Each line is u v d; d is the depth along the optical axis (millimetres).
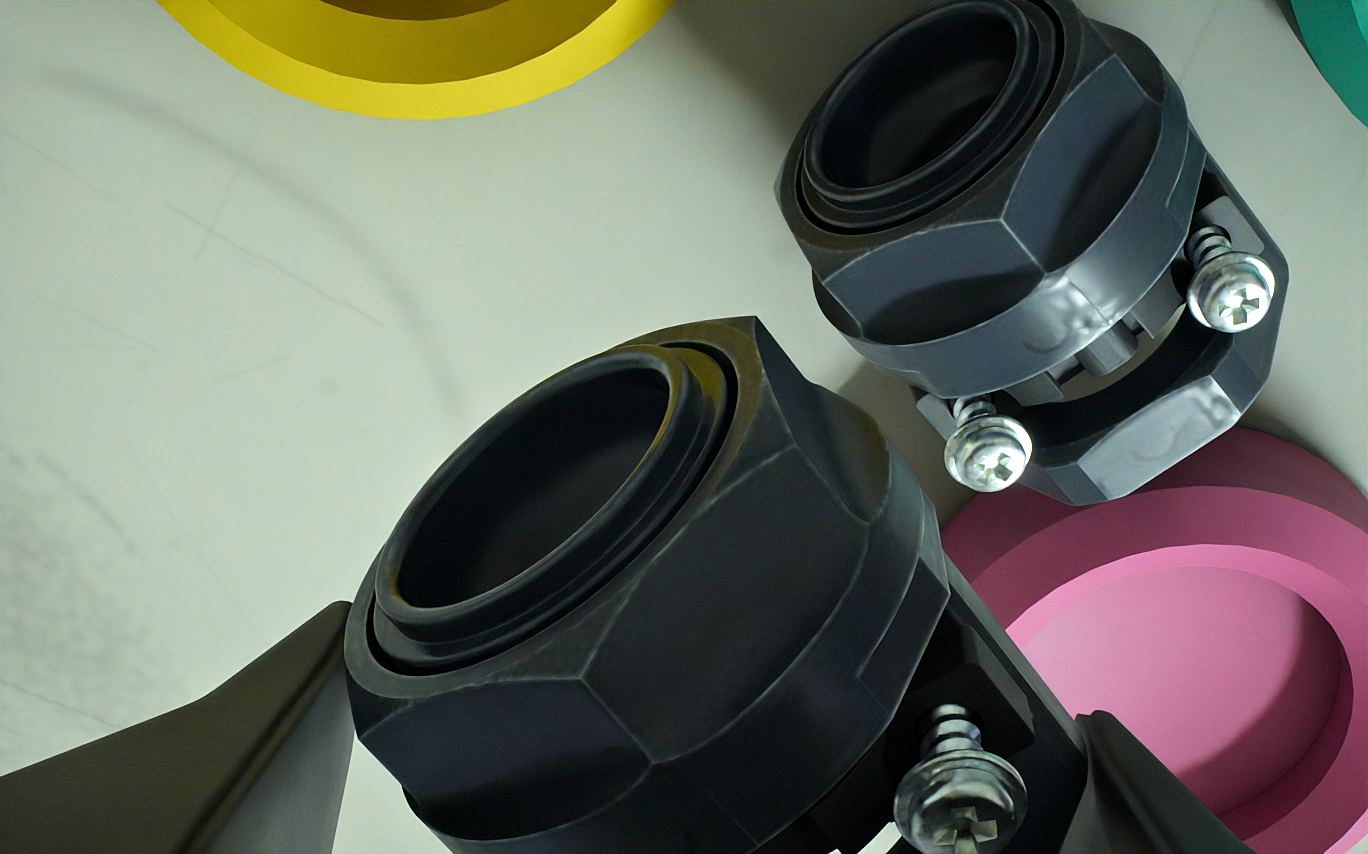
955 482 285
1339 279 272
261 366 276
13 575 289
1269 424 282
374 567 175
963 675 163
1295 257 271
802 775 153
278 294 271
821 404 171
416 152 263
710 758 151
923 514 163
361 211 266
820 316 274
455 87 239
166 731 147
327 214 267
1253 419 281
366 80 238
